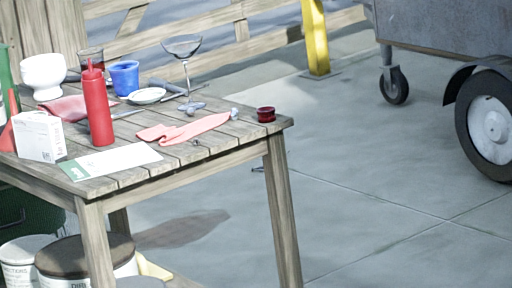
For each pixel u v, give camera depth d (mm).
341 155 5378
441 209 4742
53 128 3268
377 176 5116
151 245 4778
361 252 4496
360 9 6835
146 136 3361
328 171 5232
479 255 4350
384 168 5183
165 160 3207
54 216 4214
